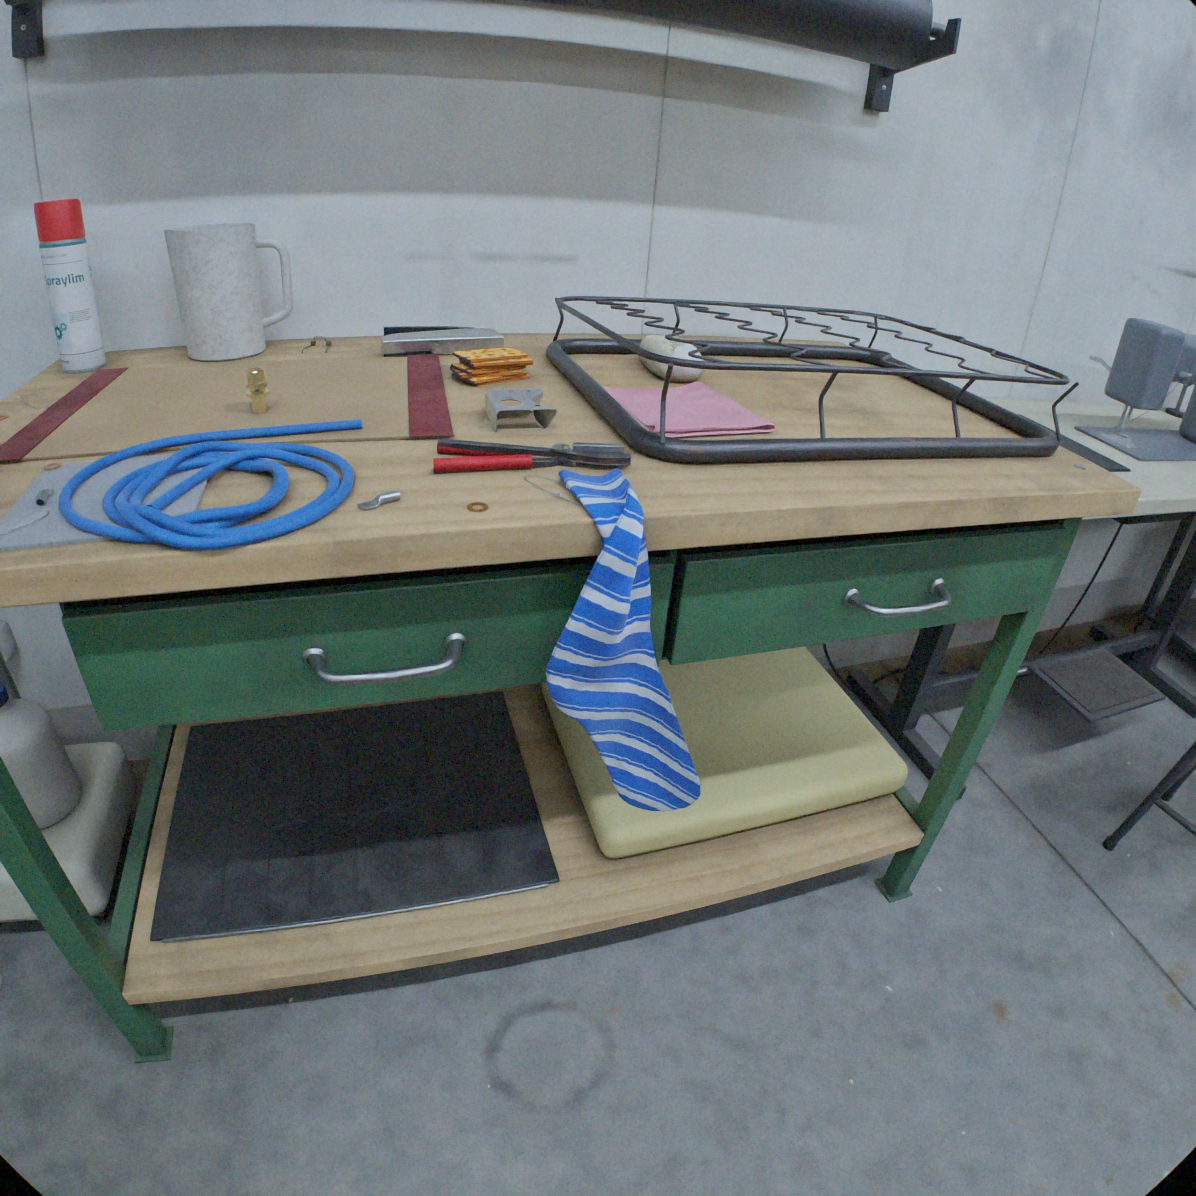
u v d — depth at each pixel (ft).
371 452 2.266
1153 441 4.563
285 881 3.262
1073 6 3.727
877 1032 3.387
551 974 3.626
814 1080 3.165
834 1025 3.426
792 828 3.837
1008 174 4.254
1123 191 4.563
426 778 3.946
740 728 4.191
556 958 3.713
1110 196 4.555
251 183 3.153
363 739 4.163
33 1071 2.740
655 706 2.355
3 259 2.926
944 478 2.474
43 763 3.174
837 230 4.155
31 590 1.572
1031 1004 3.491
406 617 2.075
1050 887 4.207
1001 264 4.601
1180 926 3.884
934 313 4.655
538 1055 3.230
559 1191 2.678
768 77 3.570
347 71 3.023
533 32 3.161
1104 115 4.197
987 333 4.867
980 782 5.052
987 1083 3.111
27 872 2.183
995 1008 3.483
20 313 3.076
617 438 2.529
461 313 3.801
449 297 3.738
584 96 3.391
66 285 2.763
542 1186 2.692
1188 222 4.881
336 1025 3.249
